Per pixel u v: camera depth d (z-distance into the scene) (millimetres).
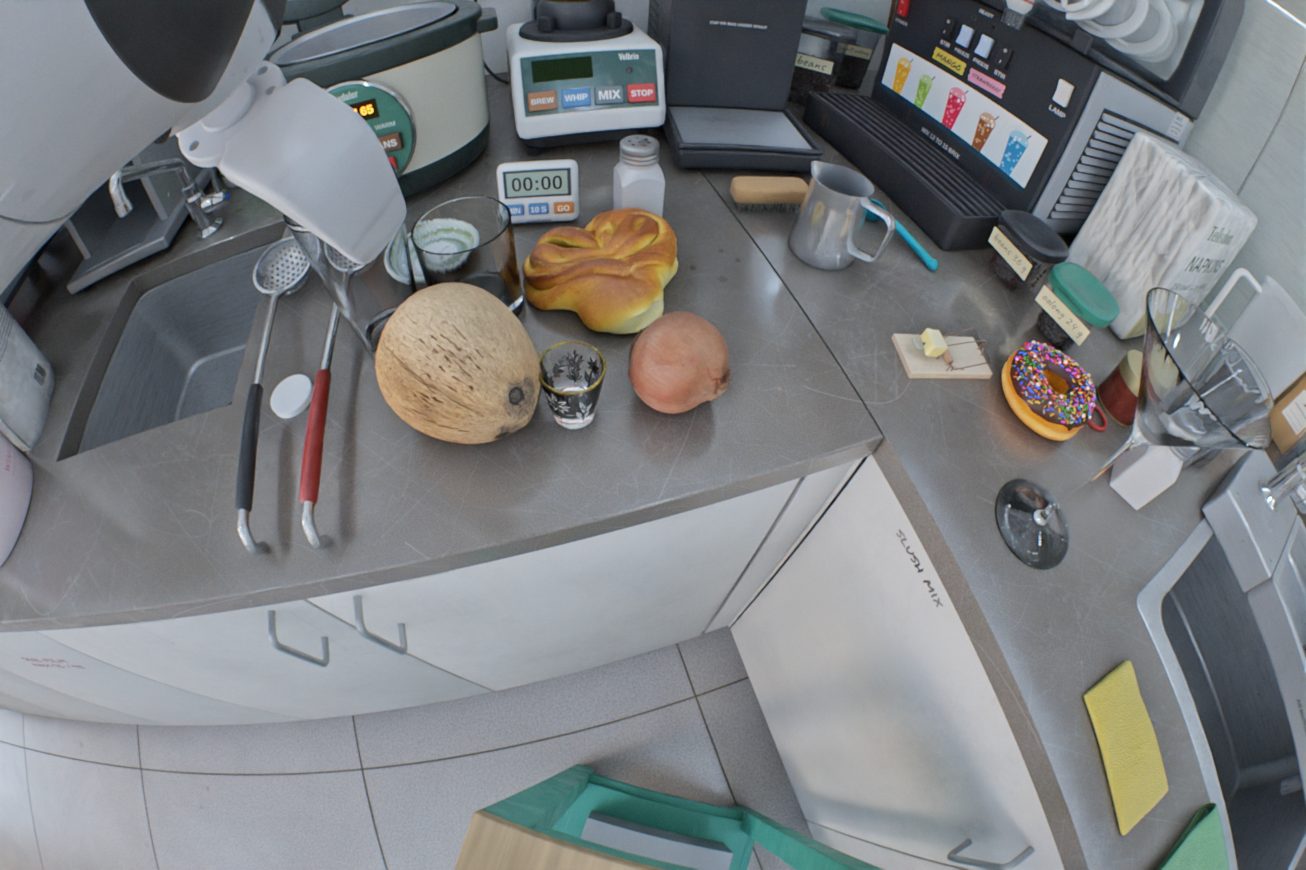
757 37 593
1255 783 263
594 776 825
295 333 420
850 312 485
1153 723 245
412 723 946
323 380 347
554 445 372
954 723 376
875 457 418
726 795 920
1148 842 182
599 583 520
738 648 1028
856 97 752
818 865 429
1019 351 423
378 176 191
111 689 428
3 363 243
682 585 633
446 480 347
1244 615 374
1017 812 287
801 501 524
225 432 348
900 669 457
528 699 1019
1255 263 482
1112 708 251
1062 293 440
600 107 575
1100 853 189
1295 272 401
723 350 359
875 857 542
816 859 442
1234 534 321
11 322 270
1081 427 389
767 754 979
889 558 454
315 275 471
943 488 373
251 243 538
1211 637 427
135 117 53
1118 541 347
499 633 572
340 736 892
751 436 390
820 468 402
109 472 302
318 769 830
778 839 578
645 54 557
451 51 456
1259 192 432
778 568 729
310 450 308
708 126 631
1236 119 424
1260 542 292
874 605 492
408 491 339
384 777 856
